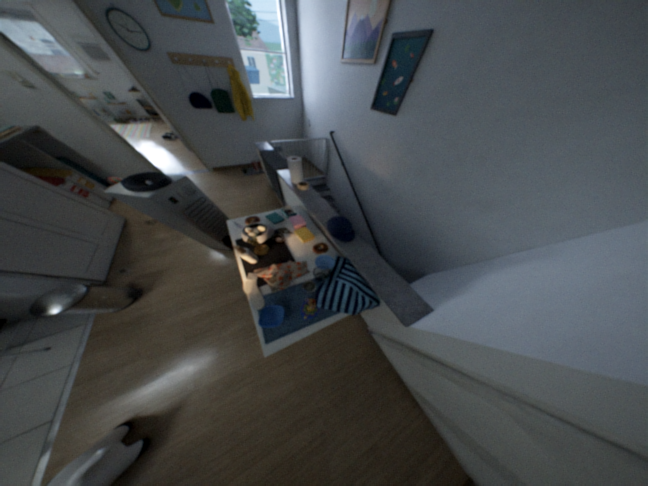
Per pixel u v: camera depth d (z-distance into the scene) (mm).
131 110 4422
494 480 532
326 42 1450
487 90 771
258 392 927
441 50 842
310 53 1692
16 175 1133
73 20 3106
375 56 1128
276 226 970
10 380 902
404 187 1453
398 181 1480
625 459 199
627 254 425
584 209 693
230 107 2006
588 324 268
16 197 1078
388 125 1304
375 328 1002
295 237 917
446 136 999
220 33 1533
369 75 1245
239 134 2367
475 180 976
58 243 1160
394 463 786
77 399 868
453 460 803
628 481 205
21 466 722
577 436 235
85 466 609
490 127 819
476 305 515
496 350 306
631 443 199
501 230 981
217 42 1572
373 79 1233
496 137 818
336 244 849
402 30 943
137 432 805
